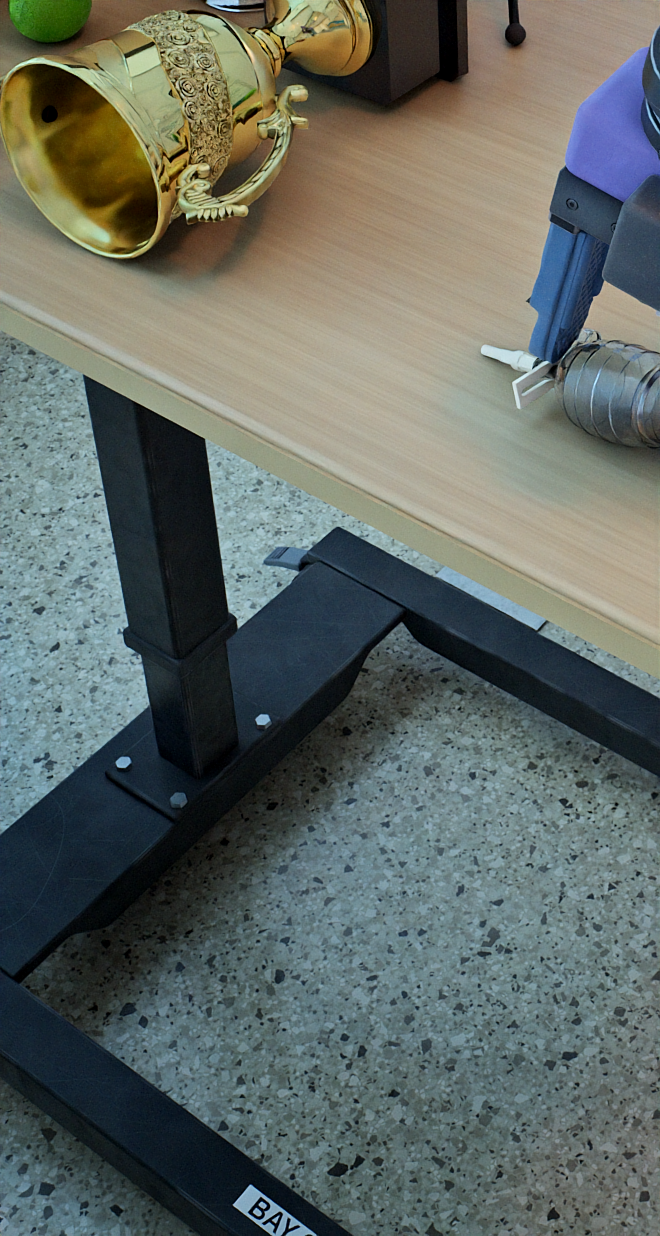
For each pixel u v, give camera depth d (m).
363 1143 1.266
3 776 1.508
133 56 0.739
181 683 1.350
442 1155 1.262
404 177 0.829
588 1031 1.343
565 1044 1.334
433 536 0.647
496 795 1.514
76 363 0.731
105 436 1.228
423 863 1.456
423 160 0.841
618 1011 1.357
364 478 0.662
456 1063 1.318
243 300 0.747
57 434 1.861
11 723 1.554
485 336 0.734
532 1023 1.346
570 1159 1.263
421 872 1.449
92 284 0.751
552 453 0.677
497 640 1.554
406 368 0.715
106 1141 1.189
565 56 0.929
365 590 1.595
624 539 0.641
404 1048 1.326
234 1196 1.156
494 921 1.416
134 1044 1.319
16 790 1.497
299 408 0.692
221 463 1.836
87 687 1.590
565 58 0.927
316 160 0.837
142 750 1.433
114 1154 1.192
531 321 0.743
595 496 0.659
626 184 0.592
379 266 0.771
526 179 0.832
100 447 1.239
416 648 1.643
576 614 0.621
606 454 0.678
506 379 0.712
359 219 0.799
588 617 0.618
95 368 0.724
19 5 0.894
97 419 1.223
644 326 0.744
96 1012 1.338
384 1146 1.265
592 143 0.589
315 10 0.832
